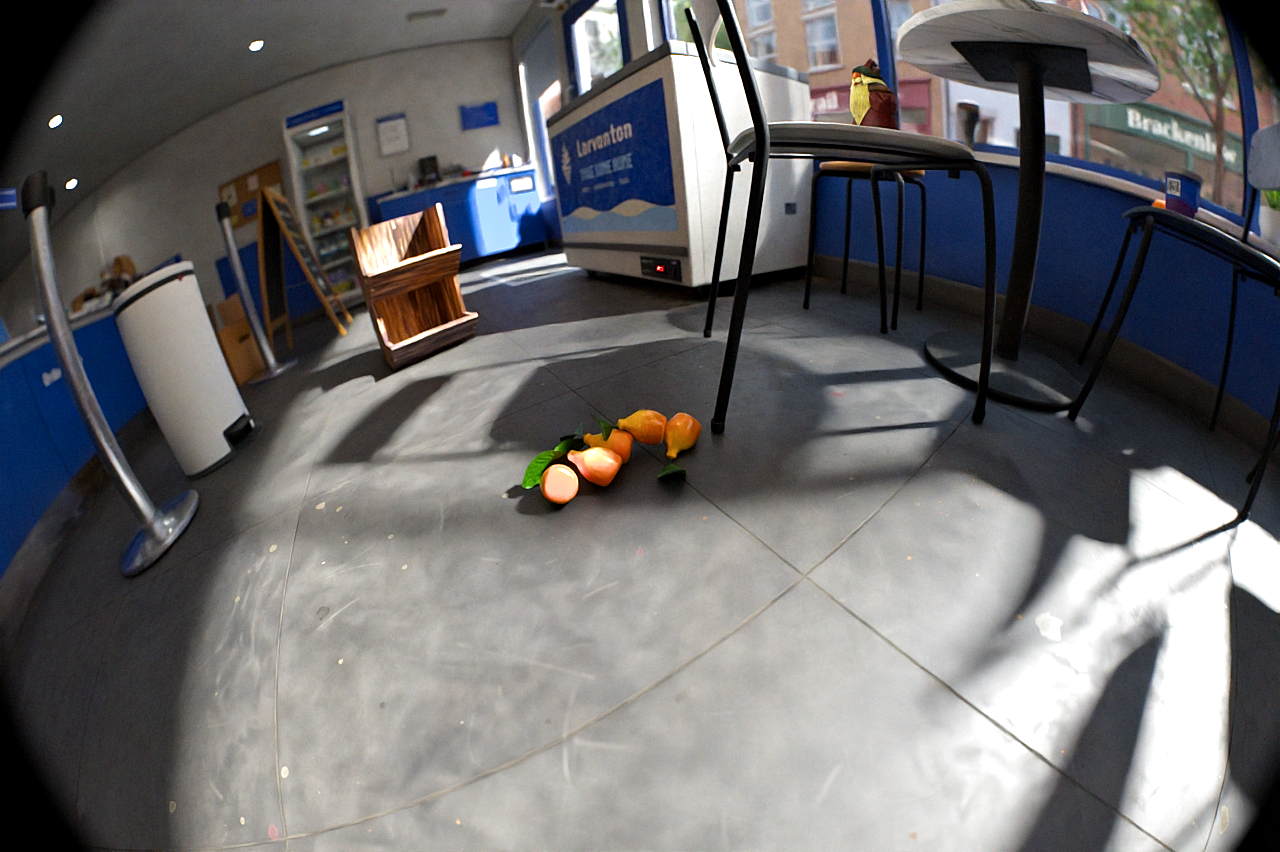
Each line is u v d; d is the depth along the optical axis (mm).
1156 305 525
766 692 296
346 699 287
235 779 168
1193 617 170
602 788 238
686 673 322
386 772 231
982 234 947
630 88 1040
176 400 608
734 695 299
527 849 192
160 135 1141
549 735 278
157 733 155
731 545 446
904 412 638
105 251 1207
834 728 257
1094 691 190
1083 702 188
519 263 3131
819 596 372
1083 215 633
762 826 201
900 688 272
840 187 1313
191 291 613
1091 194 581
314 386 1173
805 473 536
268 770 194
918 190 1064
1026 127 448
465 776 240
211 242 2137
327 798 193
